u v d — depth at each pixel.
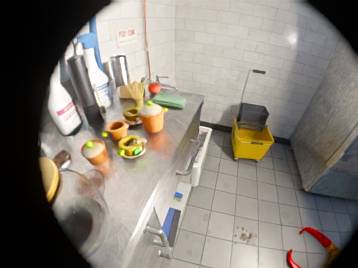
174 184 0.534
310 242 1.068
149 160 0.382
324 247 1.028
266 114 1.467
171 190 0.509
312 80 1.396
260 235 1.095
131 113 0.476
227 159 1.652
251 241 1.057
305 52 1.253
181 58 1.516
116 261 0.213
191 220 1.130
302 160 1.464
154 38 1.057
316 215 1.250
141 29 0.879
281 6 1.062
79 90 0.368
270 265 0.938
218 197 1.302
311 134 1.394
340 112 1.034
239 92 1.640
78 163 0.343
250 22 1.198
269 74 1.456
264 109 1.578
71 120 0.400
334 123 1.088
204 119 1.959
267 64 1.399
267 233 1.110
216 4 1.152
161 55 1.235
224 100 1.735
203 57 1.472
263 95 1.608
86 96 0.388
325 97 1.257
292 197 1.377
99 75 0.470
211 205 1.241
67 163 0.324
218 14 1.202
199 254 0.960
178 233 1.047
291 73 1.403
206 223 1.126
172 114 0.554
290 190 1.435
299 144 1.591
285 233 1.117
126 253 0.229
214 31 1.300
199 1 1.155
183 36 1.373
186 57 1.501
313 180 1.215
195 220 1.134
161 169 0.366
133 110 0.490
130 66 0.886
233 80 1.568
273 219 1.200
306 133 1.490
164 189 0.426
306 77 1.393
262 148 1.458
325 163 1.119
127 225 0.261
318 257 0.973
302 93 1.503
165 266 0.668
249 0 1.086
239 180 1.462
